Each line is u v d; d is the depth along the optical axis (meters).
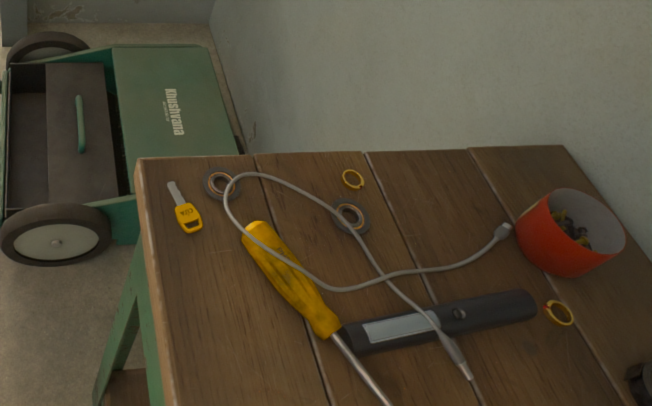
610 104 0.621
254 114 1.603
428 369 0.475
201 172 0.583
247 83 1.654
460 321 0.487
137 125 1.382
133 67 1.511
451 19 0.854
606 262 0.561
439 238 0.560
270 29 1.496
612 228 0.529
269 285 0.510
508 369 0.482
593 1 0.639
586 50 0.648
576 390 0.476
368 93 1.064
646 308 0.532
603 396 0.475
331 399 0.453
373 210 0.574
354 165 0.609
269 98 1.503
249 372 0.459
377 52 1.036
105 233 1.262
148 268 0.532
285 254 0.500
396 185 0.597
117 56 1.532
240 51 1.708
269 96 1.503
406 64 0.957
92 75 1.553
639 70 0.591
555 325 0.512
